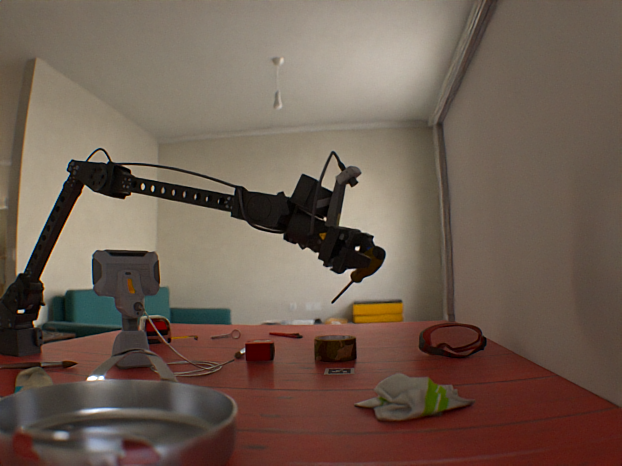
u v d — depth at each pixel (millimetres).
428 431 517
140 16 2600
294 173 5040
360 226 4904
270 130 5063
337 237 760
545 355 781
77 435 264
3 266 5126
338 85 3935
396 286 4800
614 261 529
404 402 579
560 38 637
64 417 512
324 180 4996
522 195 915
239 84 3831
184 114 4477
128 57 3138
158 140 5205
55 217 964
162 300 4592
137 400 576
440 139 1849
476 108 1258
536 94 782
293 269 4935
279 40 3089
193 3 2531
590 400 541
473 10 2581
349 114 4694
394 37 3063
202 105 4268
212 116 4594
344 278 4867
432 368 890
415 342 1257
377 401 632
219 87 3868
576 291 654
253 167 5097
